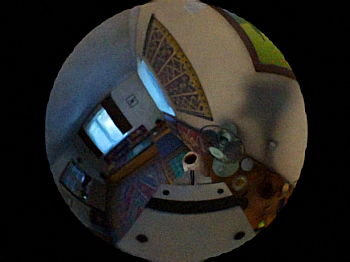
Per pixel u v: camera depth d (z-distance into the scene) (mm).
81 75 382
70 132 1043
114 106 1956
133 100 2206
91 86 890
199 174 99
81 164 1445
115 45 451
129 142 2445
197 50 286
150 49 558
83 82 554
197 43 243
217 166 506
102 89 1452
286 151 106
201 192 54
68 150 971
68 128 824
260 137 284
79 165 1309
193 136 900
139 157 2162
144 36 408
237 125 424
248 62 140
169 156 1454
